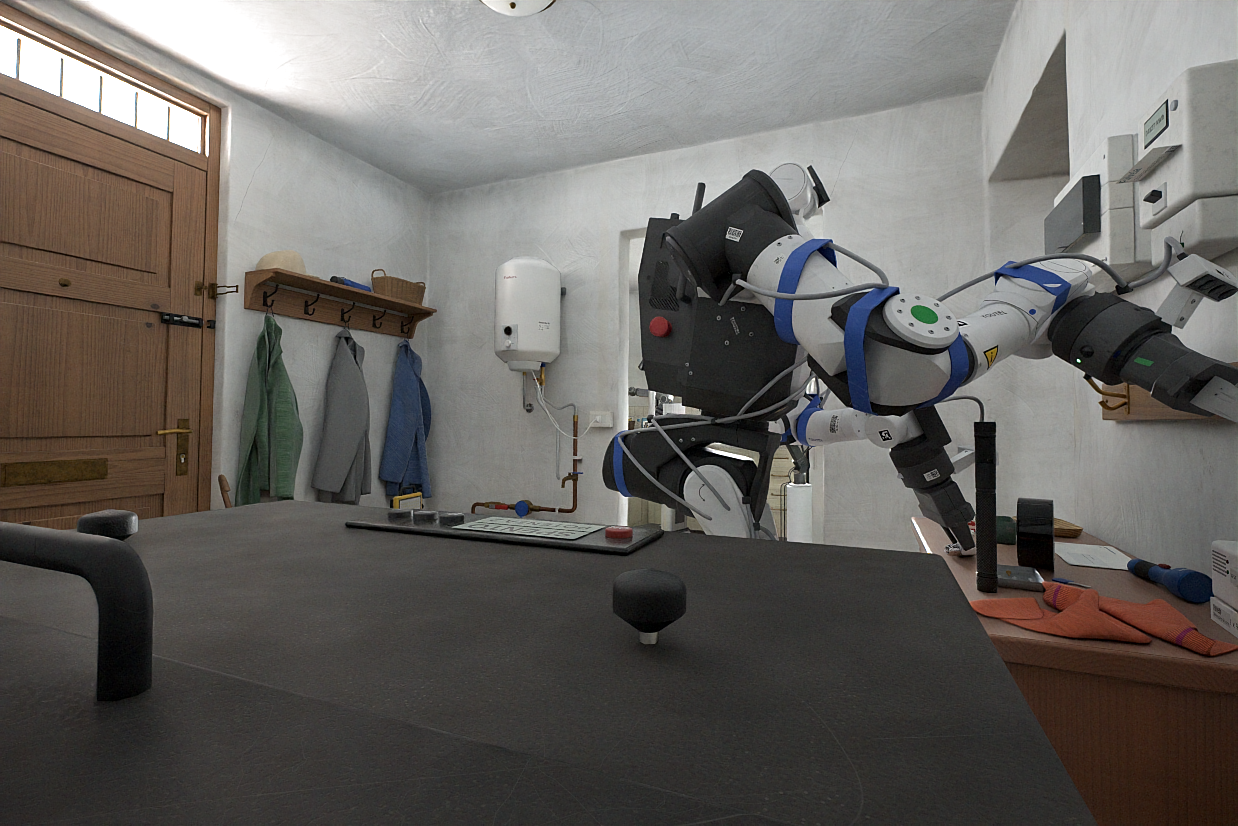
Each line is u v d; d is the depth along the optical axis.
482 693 0.151
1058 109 1.843
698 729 0.134
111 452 2.099
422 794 0.096
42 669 0.143
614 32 2.063
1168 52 0.959
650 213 2.980
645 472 0.972
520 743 0.128
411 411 3.169
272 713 0.122
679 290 0.910
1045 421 2.297
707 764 0.120
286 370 2.544
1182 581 0.799
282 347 2.648
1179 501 0.940
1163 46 0.975
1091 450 1.294
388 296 3.045
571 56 2.191
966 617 0.212
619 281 3.051
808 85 2.394
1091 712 0.640
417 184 3.399
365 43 2.113
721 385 0.915
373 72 2.290
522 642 0.186
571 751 0.125
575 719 0.138
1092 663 0.631
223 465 2.405
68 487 1.985
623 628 0.199
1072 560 1.028
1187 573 0.795
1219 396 0.571
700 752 0.125
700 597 0.234
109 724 0.117
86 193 2.039
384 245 3.215
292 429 2.501
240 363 2.472
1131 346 0.637
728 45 2.141
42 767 0.103
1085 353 0.666
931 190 2.489
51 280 1.947
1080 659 0.635
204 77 2.339
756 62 2.241
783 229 0.718
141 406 2.190
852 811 0.106
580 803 0.094
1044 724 0.656
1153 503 1.021
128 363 2.152
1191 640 0.619
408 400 3.179
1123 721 0.629
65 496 1.978
